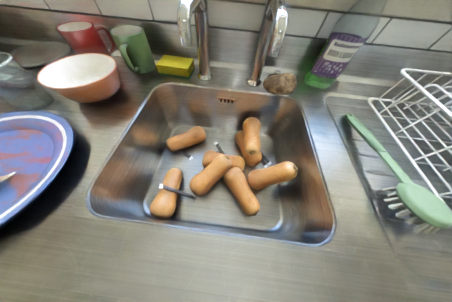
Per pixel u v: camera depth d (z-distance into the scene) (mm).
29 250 177
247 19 357
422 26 330
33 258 173
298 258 186
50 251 177
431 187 234
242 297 163
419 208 194
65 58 317
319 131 315
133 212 303
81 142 268
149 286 164
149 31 399
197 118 489
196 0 223
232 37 388
